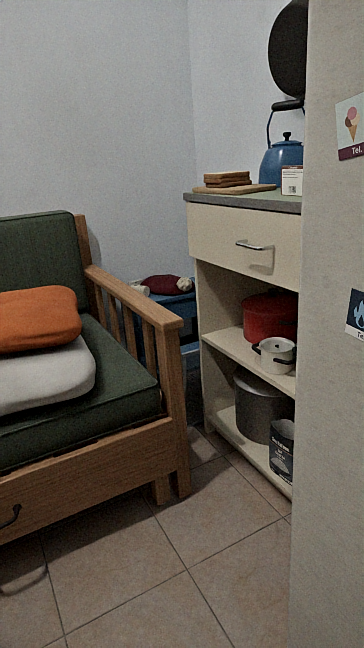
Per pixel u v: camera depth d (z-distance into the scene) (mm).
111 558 1100
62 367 1018
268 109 1379
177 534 1154
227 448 1472
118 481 1113
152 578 1039
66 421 1019
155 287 1739
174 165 1811
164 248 1908
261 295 1337
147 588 1016
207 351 1442
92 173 1662
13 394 957
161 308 1135
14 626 956
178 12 1630
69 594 1017
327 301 458
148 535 1158
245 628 915
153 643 900
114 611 970
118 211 1757
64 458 1019
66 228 1508
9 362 1034
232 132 1575
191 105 1766
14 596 1023
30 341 1036
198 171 1852
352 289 422
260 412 1308
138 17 1570
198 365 1480
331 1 369
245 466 1381
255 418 1327
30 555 1127
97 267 1631
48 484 1016
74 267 1565
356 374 446
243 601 969
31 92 1483
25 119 1500
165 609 966
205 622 933
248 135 1498
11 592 1033
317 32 389
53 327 1050
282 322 1229
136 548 1122
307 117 423
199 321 1391
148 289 1708
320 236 445
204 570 1048
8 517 992
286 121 1321
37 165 1562
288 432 1216
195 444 1505
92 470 1064
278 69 1193
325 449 521
